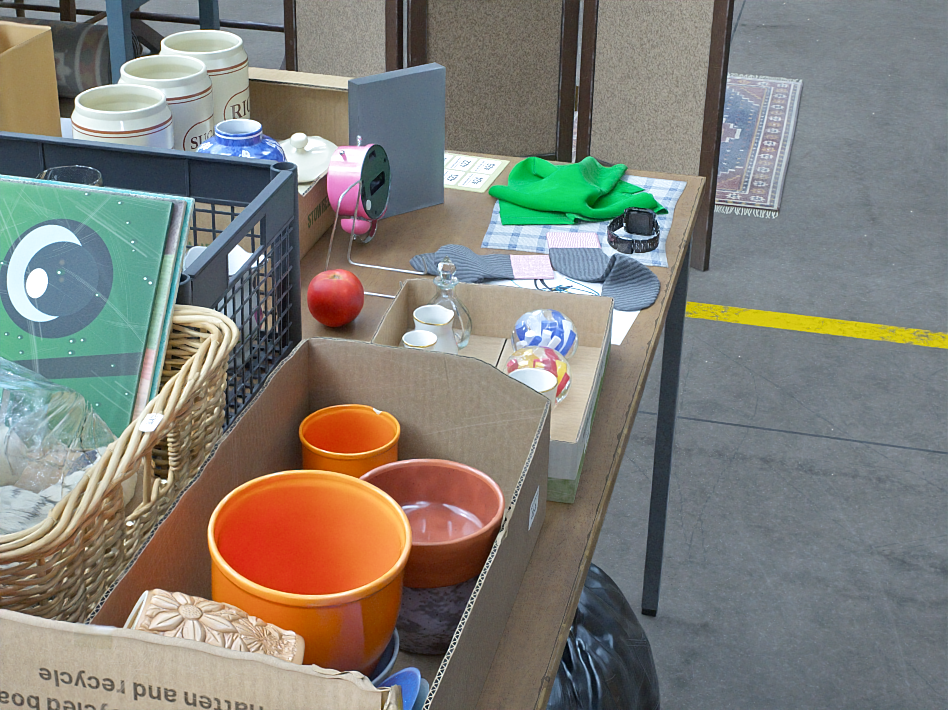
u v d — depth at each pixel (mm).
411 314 1700
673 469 2811
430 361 1354
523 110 3637
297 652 971
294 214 1599
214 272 1404
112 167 1642
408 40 3471
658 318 1752
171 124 1869
